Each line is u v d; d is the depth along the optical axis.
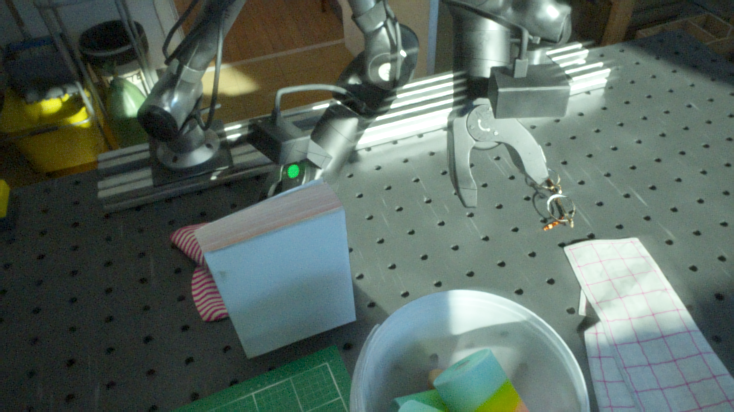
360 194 0.918
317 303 0.690
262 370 0.708
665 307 0.726
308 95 2.576
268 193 0.778
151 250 0.850
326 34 2.940
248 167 0.942
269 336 0.700
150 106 0.805
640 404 0.654
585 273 0.782
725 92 1.056
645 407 0.652
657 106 1.036
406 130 0.994
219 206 0.908
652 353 0.697
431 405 0.569
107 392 0.696
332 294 0.688
